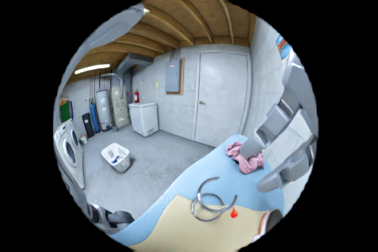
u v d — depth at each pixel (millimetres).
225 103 1311
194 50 1153
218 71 1151
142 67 1966
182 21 477
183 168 1184
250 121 980
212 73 1219
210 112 1514
